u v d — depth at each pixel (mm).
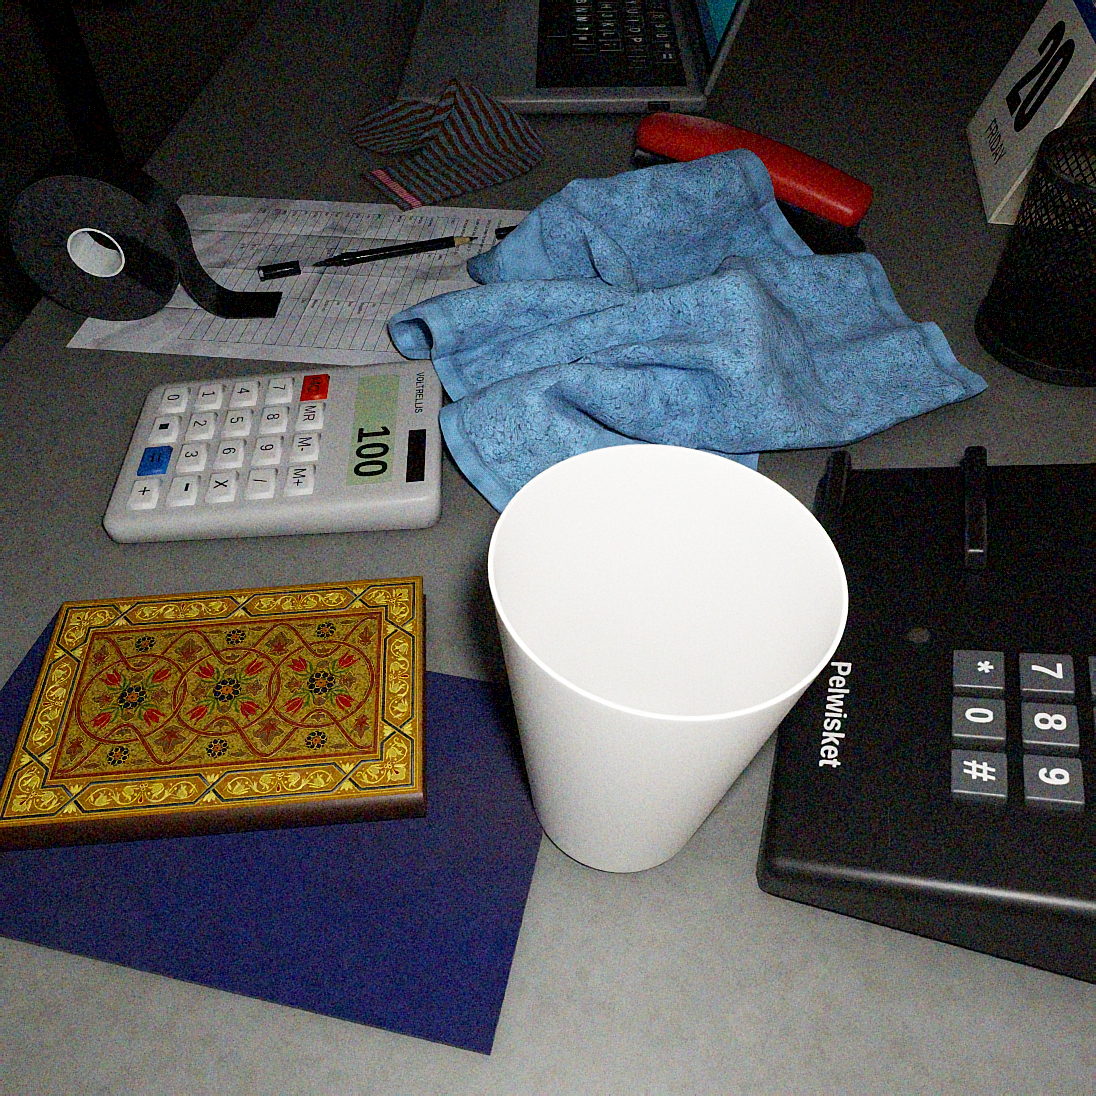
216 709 338
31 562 409
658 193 511
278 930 299
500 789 330
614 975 291
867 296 503
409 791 315
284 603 370
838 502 380
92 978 293
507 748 341
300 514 406
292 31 819
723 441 424
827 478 394
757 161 515
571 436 402
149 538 412
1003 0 842
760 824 323
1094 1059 273
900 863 282
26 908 305
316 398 454
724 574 289
